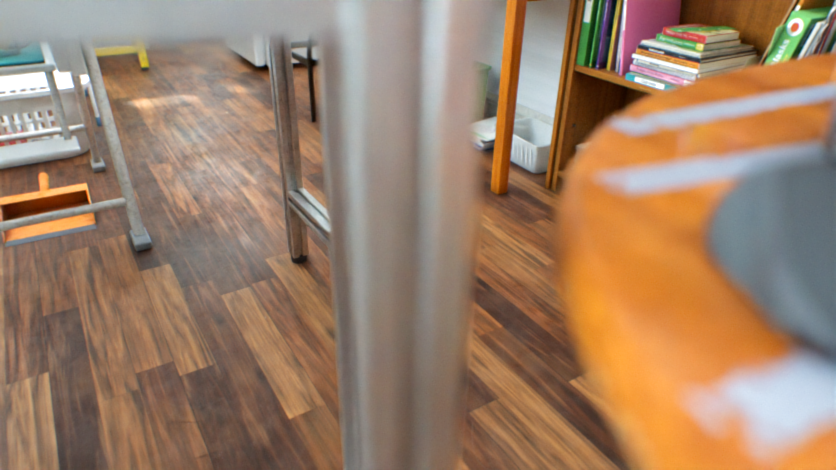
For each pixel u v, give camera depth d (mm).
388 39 170
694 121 372
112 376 1217
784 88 444
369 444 251
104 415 1126
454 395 246
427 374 237
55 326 1354
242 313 1408
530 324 1391
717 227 227
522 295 1493
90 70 1583
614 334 191
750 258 205
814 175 199
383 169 189
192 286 1501
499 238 1742
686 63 1514
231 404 1156
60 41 156
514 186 2061
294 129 1424
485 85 2505
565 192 287
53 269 1557
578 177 296
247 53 3361
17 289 1476
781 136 351
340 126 450
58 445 1063
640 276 217
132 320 1378
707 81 457
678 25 1627
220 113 2690
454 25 171
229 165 2176
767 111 393
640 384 172
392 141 185
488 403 1171
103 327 1354
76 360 1257
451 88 180
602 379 185
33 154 1458
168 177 2074
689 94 425
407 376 245
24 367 1235
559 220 268
